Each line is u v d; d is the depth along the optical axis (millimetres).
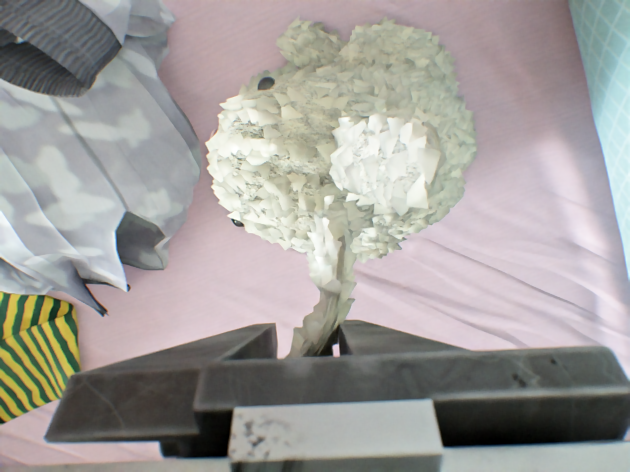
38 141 296
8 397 407
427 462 57
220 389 63
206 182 354
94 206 306
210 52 329
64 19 261
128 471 61
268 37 326
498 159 345
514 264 366
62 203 304
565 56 324
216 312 385
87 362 400
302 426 59
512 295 374
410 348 84
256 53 329
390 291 375
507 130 339
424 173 110
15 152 296
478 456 61
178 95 337
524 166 346
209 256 371
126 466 61
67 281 351
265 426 59
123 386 70
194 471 61
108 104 299
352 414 60
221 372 65
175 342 393
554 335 381
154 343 394
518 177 348
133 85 299
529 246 362
